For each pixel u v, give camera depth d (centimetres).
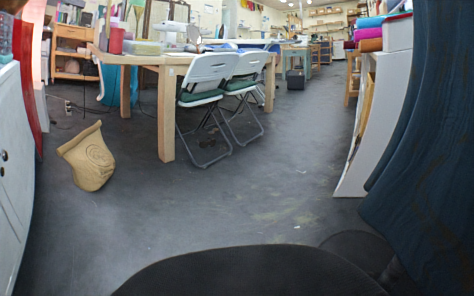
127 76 145.9
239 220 26.5
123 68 144.9
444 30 6.9
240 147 100.8
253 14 697.6
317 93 218.2
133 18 253.6
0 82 20.4
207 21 438.6
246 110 180.8
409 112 11.7
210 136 119.3
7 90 24.5
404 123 11.4
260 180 59.1
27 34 61.6
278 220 20.9
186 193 49.4
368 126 34.2
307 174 53.8
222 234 17.0
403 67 31.7
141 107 169.6
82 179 32.0
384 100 33.7
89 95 169.0
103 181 40.7
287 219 19.8
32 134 35.7
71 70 188.3
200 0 432.9
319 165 58.7
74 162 36.5
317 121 126.1
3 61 31.2
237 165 77.6
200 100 100.4
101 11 264.1
